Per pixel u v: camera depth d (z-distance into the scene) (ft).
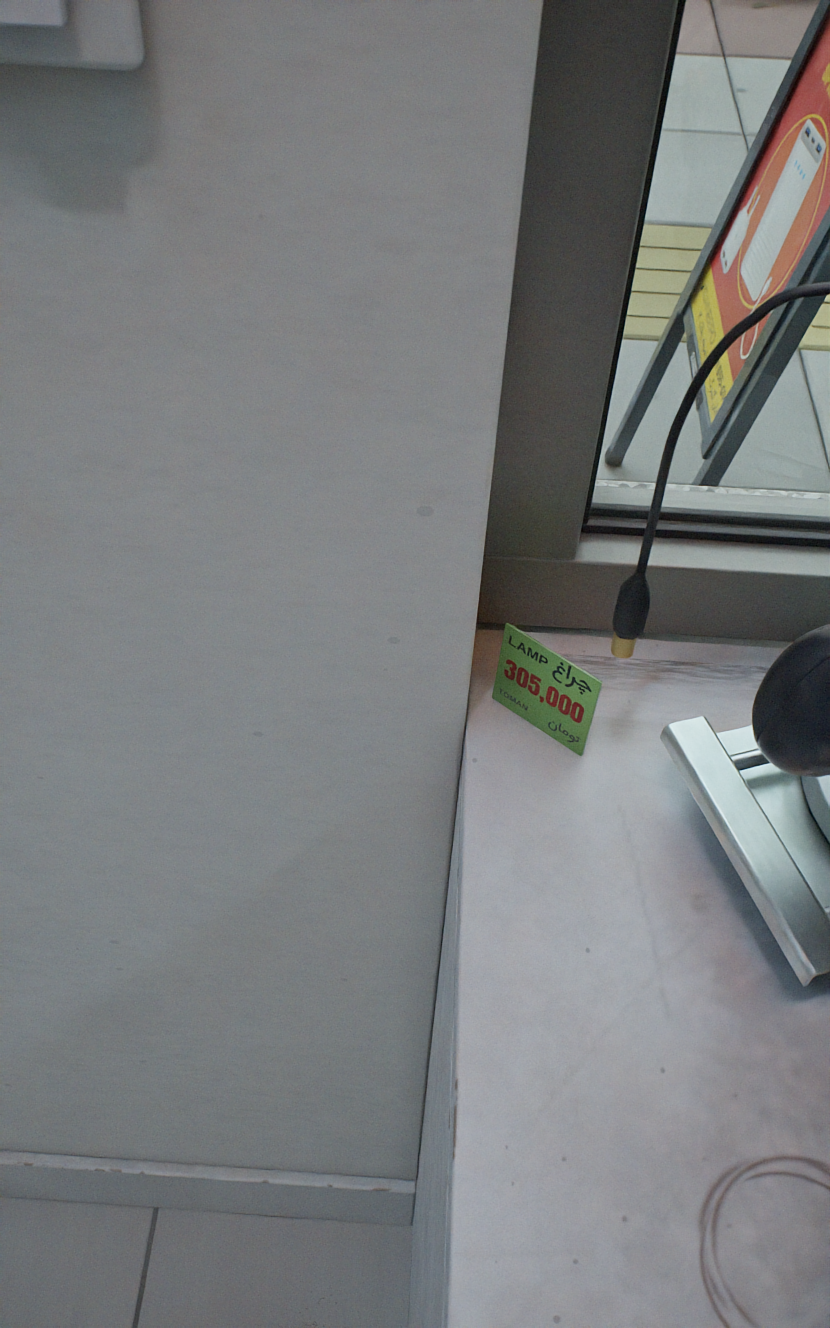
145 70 1.278
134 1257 3.704
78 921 2.594
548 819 1.935
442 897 2.439
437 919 2.501
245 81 1.280
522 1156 1.595
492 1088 1.652
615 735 2.047
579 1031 1.708
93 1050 3.066
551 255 1.659
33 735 2.128
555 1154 1.597
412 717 2.031
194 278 1.454
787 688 1.511
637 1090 1.656
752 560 2.082
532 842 1.907
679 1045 1.699
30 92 1.302
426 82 1.270
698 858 1.896
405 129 1.307
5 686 2.034
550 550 2.054
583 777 1.990
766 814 1.850
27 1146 3.581
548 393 1.824
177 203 1.385
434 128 1.305
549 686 1.976
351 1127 3.332
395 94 1.281
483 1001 1.733
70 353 1.542
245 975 2.727
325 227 1.396
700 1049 1.696
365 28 1.234
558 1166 1.588
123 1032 2.979
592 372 1.792
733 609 2.130
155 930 2.603
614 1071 1.672
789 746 1.521
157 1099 3.269
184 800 2.245
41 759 2.178
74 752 2.157
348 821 2.263
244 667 1.963
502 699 2.073
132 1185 3.655
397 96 1.282
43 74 1.287
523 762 2.006
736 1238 1.536
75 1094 3.277
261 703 2.027
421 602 1.831
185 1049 3.029
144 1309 3.614
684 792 1.976
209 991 2.794
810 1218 1.554
